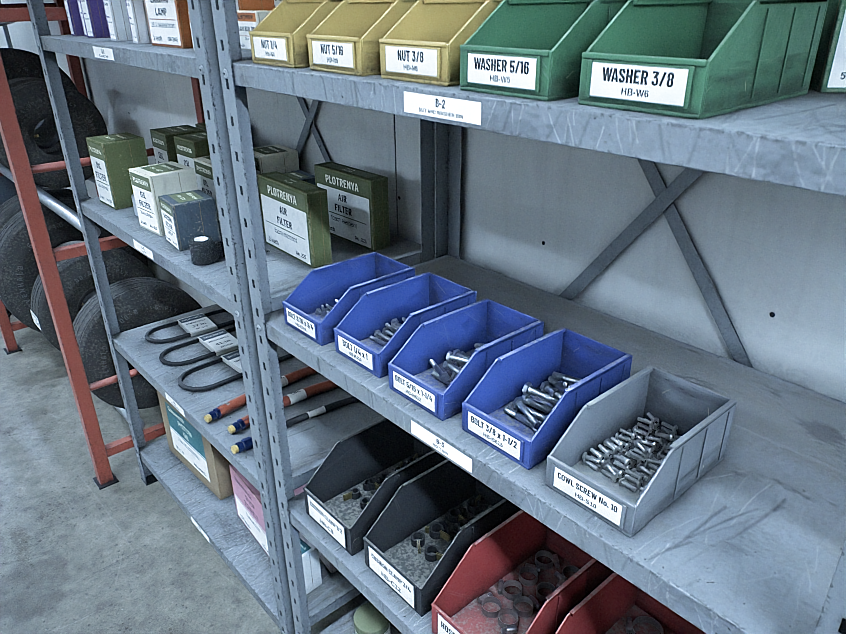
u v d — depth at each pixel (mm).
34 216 1776
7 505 2077
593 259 1139
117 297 2109
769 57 531
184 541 1933
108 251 2486
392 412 893
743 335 977
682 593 608
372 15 870
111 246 1937
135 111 2528
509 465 770
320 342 1032
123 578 1813
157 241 1481
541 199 1185
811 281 884
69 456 2295
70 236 2614
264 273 1117
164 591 1772
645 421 815
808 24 558
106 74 2644
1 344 3038
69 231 2600
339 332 988
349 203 1419
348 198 1416
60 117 1695
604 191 1082
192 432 1904
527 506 738
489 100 606
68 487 2150
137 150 1691
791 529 675
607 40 557
